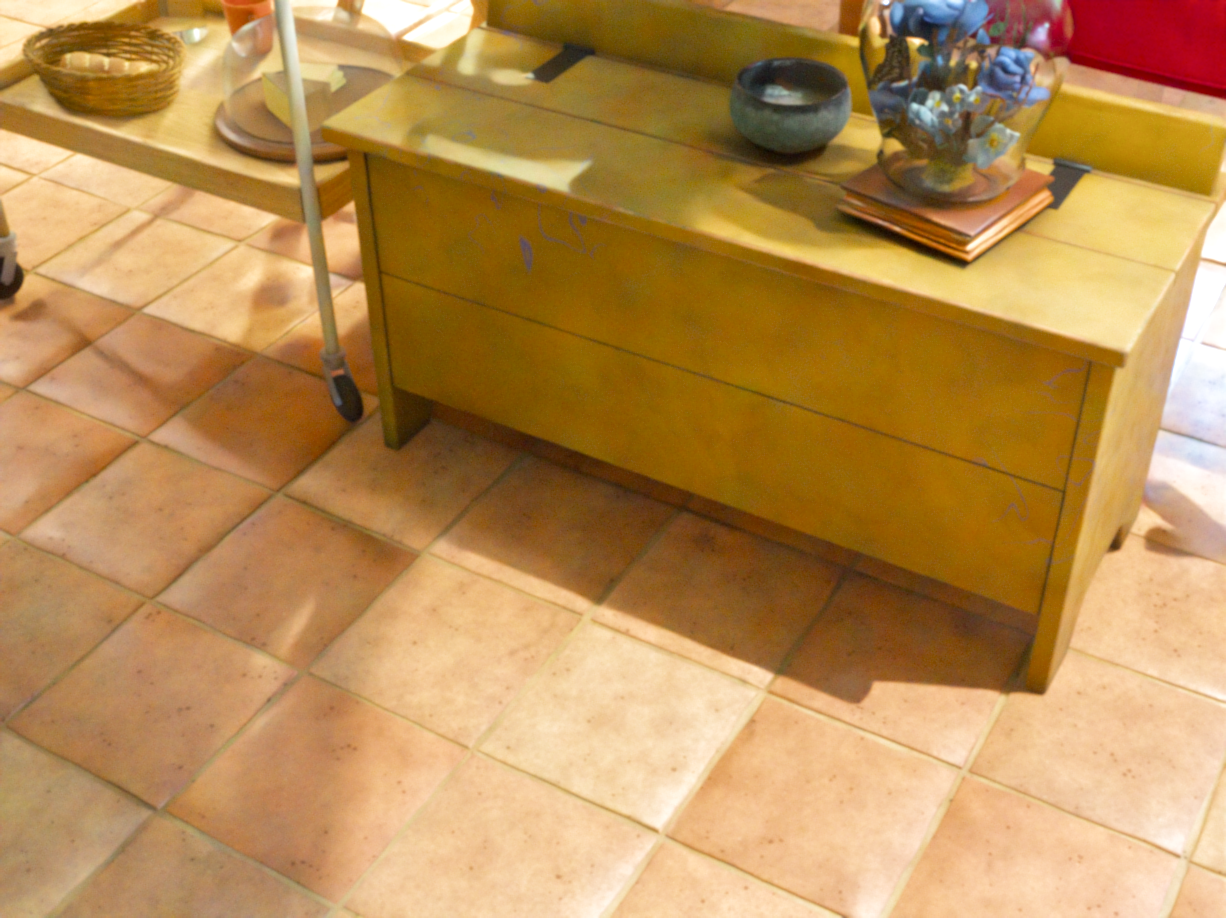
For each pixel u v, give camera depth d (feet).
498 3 6.400
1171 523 6.306
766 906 4.913
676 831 5.141
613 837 5.129
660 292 5.514
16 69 7.309
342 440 6.823
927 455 5.296
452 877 5.013
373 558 6.204
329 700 5.614
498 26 6.431
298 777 5.343
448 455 6.707
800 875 4.999
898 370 5.169
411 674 5.710
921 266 4.960
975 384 5.043
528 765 5.367
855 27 8.544
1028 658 5.752
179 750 5.440
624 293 5.602
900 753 5.403
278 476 6.608
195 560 6.220
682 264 5.396
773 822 5.166
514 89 5.992
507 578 6.100
